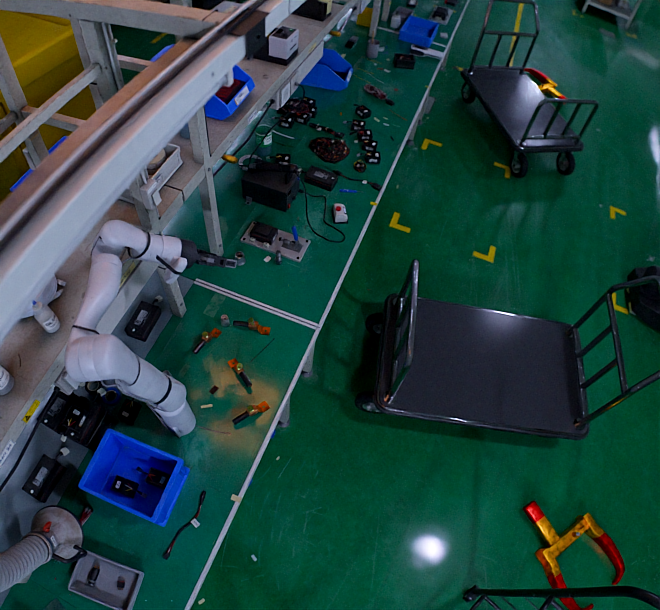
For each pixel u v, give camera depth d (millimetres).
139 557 1291
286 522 2104
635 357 2711
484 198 3357
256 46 754
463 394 2203
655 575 1992
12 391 1030
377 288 2857
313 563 2010
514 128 3396
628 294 2981
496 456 2336
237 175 2179
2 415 995
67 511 1228
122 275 1262
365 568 2010
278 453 2283
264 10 758
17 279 449
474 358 2312
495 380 2252
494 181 3470
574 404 2202
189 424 1471
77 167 505
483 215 3261
